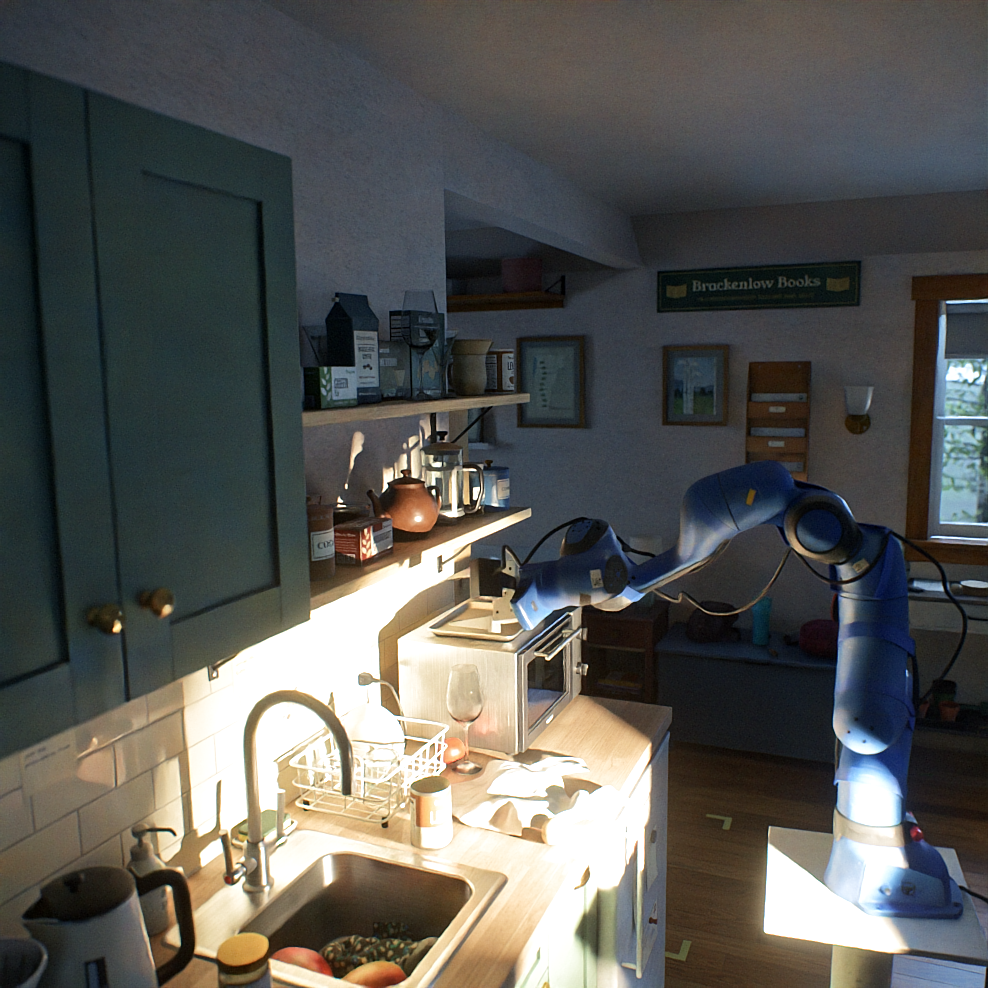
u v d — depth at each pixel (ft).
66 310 2.925
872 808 4.844
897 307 12.829
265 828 5.344
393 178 6.903
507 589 5.104
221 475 3.700
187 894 3.933
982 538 13.001
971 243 12.264
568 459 15.098
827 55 6.456
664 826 7.386
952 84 7.138
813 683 12.492
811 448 13.547
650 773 6.810
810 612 13.865
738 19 5.768
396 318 6.449
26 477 2.841
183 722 4.955
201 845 5.124
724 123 8.282
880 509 13.273
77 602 3.013
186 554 3.528
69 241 2.924
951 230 12.165
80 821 4.314
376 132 6.646
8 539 2.788
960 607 4.761
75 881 3.595
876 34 6.040
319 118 5.971
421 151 7.299
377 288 6.752
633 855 6.410
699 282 13.812
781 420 13.637
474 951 4.346
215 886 4.926
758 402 13.543
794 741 12.700
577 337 14.657
